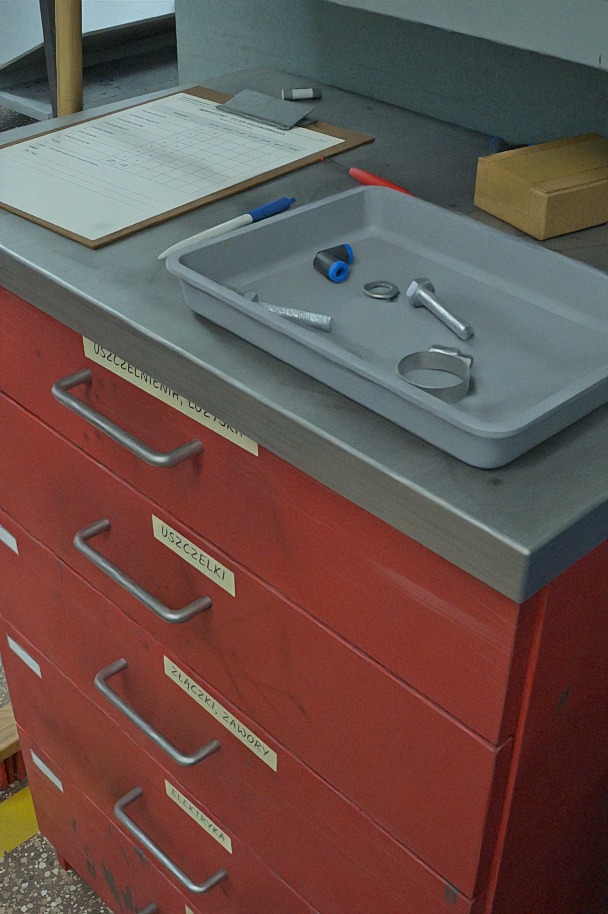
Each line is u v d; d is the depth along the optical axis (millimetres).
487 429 550
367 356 673
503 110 995
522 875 779
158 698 987
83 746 1189
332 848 856
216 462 752
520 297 738
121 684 1038
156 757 1047
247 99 1059
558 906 883
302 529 708
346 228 808
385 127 1026
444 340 690
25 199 871
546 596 597
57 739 1245
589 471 582
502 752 660
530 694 641
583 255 801
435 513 566
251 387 648
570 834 819
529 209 816
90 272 772
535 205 809
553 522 546
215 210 863
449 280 758
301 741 823
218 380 664
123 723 1074
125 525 895
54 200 870
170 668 940
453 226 769
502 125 1002
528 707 647
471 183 913
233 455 733
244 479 735
